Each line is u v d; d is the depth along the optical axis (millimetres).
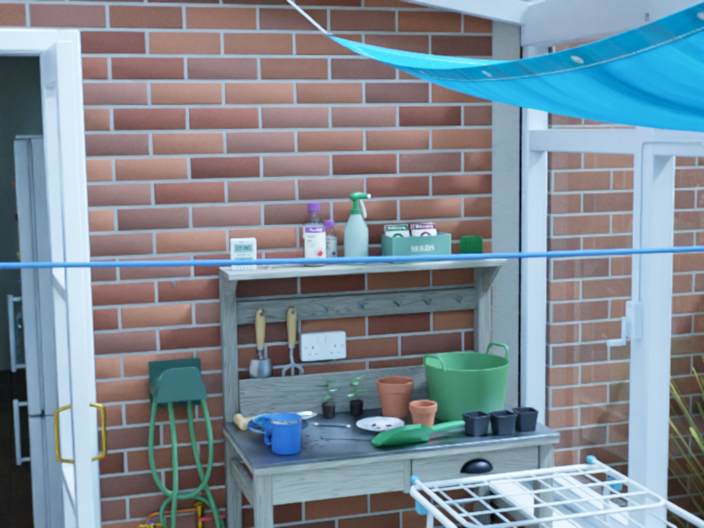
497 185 3656
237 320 3415
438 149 3579
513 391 3763
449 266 3447
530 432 3255
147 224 3325
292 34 3393
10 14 3140
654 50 1174
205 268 3393
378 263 3443
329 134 3460
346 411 3518
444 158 3584
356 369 3579
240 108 3367
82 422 2810
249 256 3312
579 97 1432
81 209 3252
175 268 3365
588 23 3187
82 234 3262
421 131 3549
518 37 3616
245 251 3307
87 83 3226
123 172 3285
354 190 3506
